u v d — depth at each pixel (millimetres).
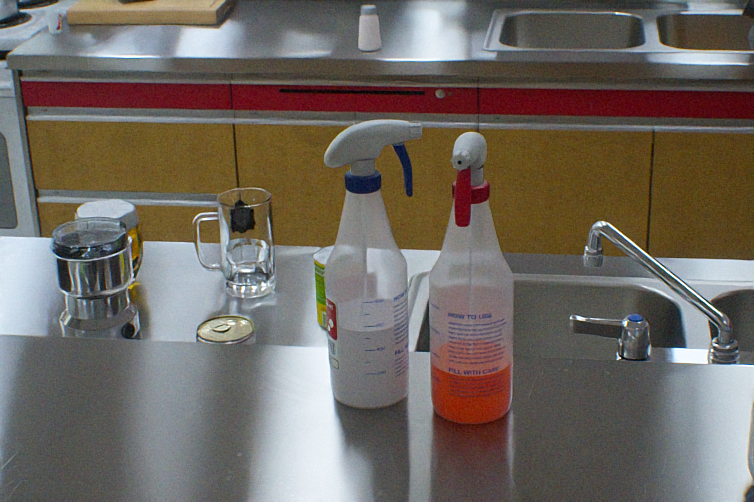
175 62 3361
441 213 3441
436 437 1346
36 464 1319
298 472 1293
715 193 3315
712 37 3655
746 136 3248
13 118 3700
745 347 2022
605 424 1361
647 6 3727
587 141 3310
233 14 3771
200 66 3356
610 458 1301
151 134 3471
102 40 3530
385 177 3424
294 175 3458
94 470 1306
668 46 3663
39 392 1455
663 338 2001
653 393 1417
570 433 1347
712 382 1436
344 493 1257
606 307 2037
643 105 3255
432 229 3462
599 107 3272
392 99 3340
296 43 3445
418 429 1362
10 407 1426
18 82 3465
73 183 3558
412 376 1466
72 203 3582
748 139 3250
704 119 3264
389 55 3310
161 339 1895
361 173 1328
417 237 3476
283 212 3503
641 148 3297
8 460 1327
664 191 3332
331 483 1274
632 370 1465
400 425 1370
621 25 3672
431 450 1324
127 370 1497
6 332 1929
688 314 1921
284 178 3465
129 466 1311
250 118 3432
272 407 1411
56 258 1784
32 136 3522
